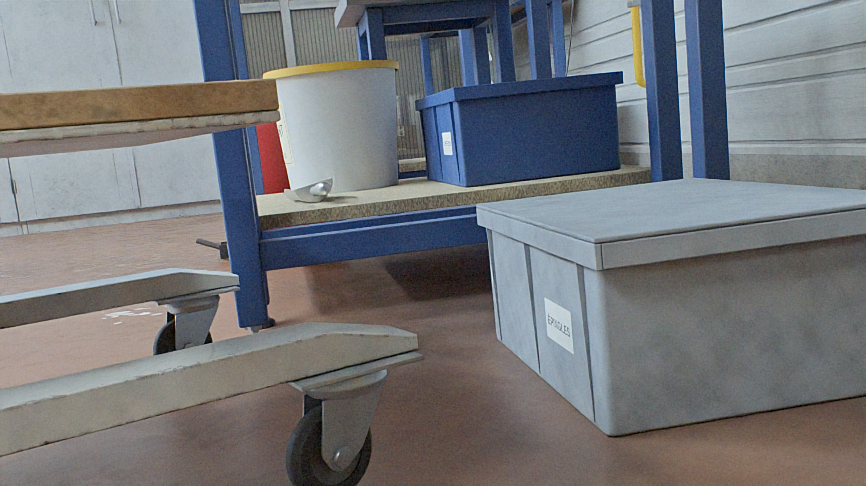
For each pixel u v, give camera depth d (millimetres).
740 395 710
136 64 3613
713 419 709
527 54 4014
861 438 648
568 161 1429
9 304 907
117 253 2506
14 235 3630
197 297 994
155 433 829
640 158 2896
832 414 700
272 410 861
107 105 517
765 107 2130
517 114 1402
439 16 2012
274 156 1980
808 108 1962
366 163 1620
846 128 1843
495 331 1090
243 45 1779
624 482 611
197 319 1020
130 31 3592
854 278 716
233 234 1089
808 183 1997
